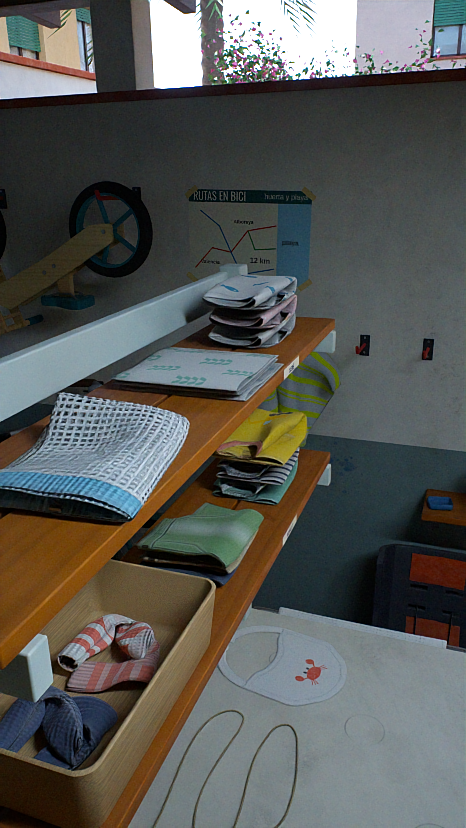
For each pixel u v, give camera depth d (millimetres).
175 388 855
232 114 2077
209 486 1238
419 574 2265
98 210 2346
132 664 758
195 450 690
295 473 1272
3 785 597
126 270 2140
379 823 1060
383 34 12492
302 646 1452
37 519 559
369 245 2066
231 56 6676
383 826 1055
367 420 2260
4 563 497
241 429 1223
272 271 2199
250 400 836
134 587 850
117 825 599
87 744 664
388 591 2276
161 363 941
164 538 962
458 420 2152
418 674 1368
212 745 1210
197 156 2160
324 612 2584
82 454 656
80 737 640
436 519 2090
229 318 1082
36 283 2252
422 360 2128
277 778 1142
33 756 666
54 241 2450
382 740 1213
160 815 1077
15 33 10928
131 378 870
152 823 1068
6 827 600
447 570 2235
